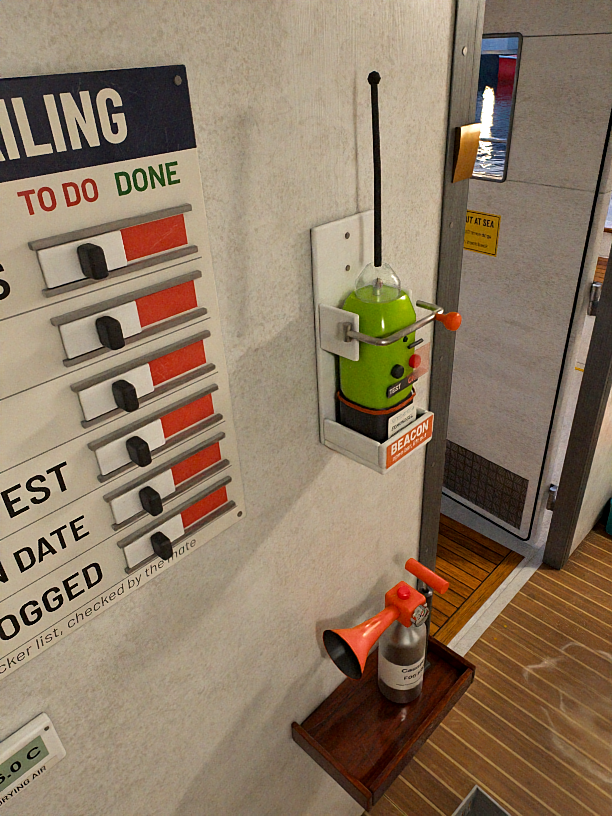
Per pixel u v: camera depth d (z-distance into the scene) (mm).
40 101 430
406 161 767
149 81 482
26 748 620
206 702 859
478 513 2409
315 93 623
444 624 2001
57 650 629
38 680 625
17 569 548
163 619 732
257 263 645
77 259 482
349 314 694
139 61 483
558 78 1563
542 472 2084
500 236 1867
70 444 543
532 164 1703
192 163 535
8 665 577
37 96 428
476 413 2221
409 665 1052
